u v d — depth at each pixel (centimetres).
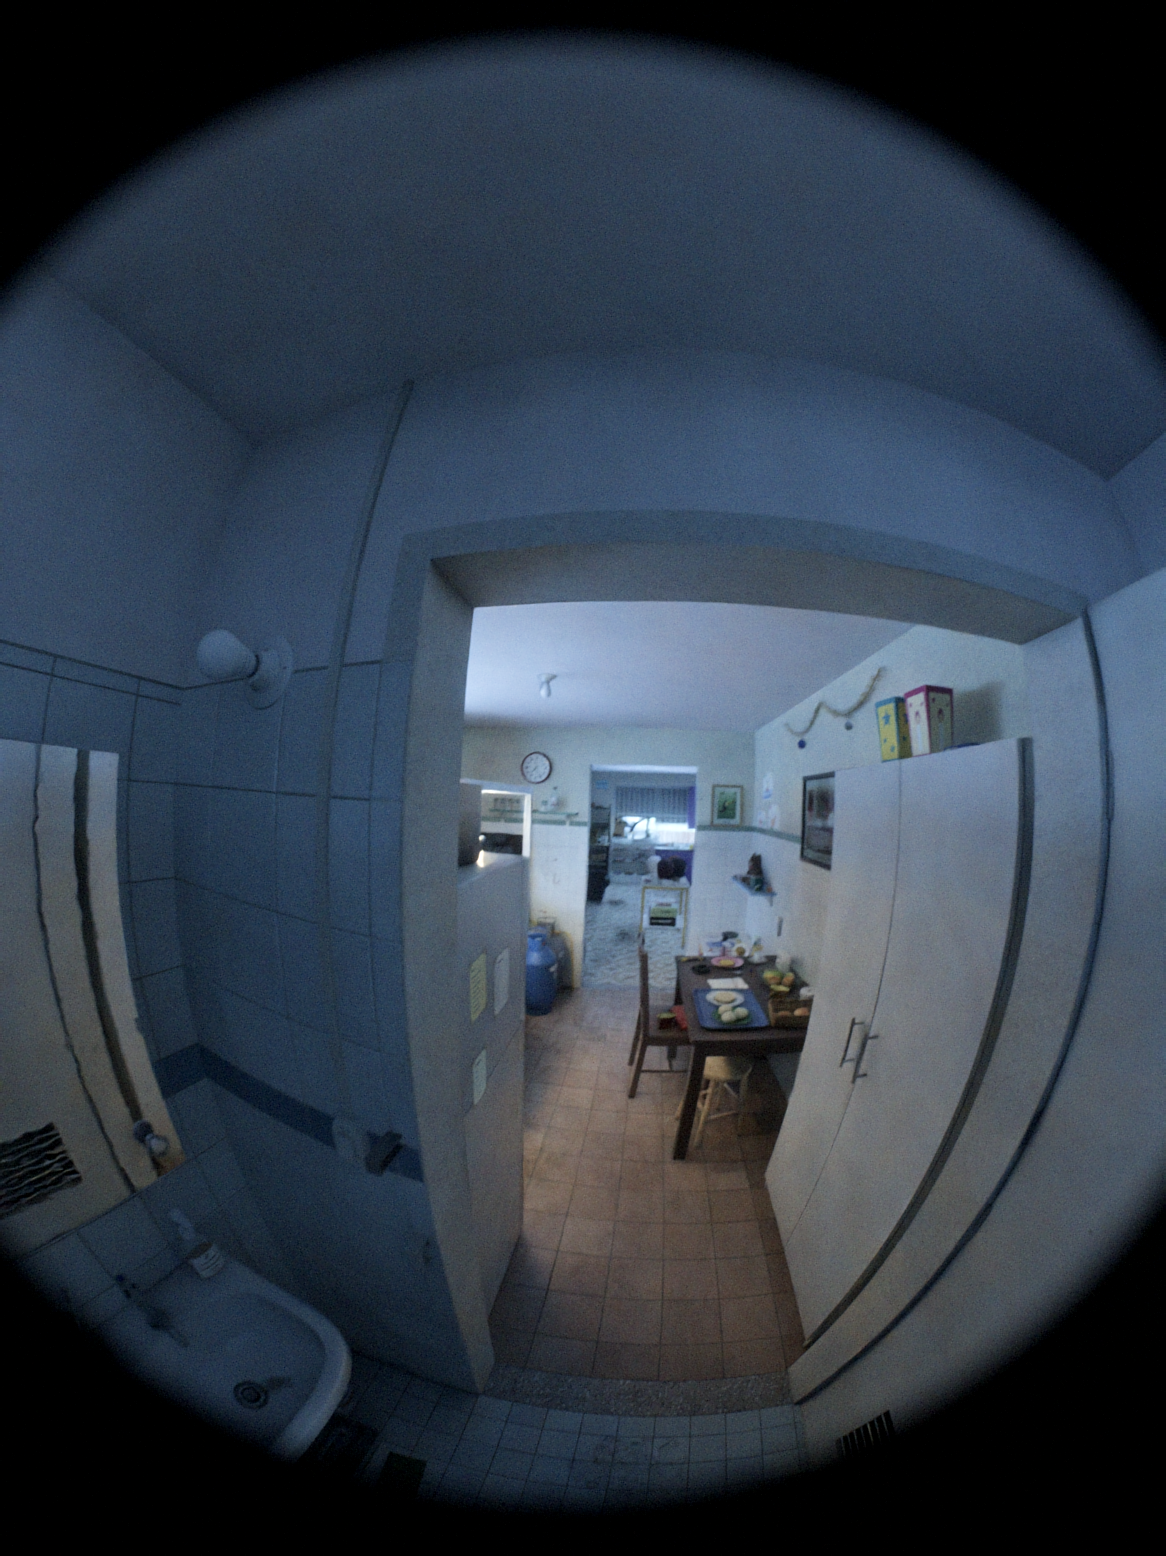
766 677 202.8
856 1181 65.3
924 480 35.0
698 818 367.2
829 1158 83.4
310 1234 42.9
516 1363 46.4
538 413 44.4
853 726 173.8
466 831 95.1
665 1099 203.7
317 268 24.0
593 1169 148.1
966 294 15.1
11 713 23.1
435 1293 38.0
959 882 64.1
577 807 386.4
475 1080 76.0
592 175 16.0
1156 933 15.1
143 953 42.2
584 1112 194.0
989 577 32.7
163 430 35.0
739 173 12.6
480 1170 74.4
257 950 45.9
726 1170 139.1
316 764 45.4
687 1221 110.8
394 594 45.2
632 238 24.6
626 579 49.1
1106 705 26.9
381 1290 39.6
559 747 392.8
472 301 34.7
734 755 365.1
